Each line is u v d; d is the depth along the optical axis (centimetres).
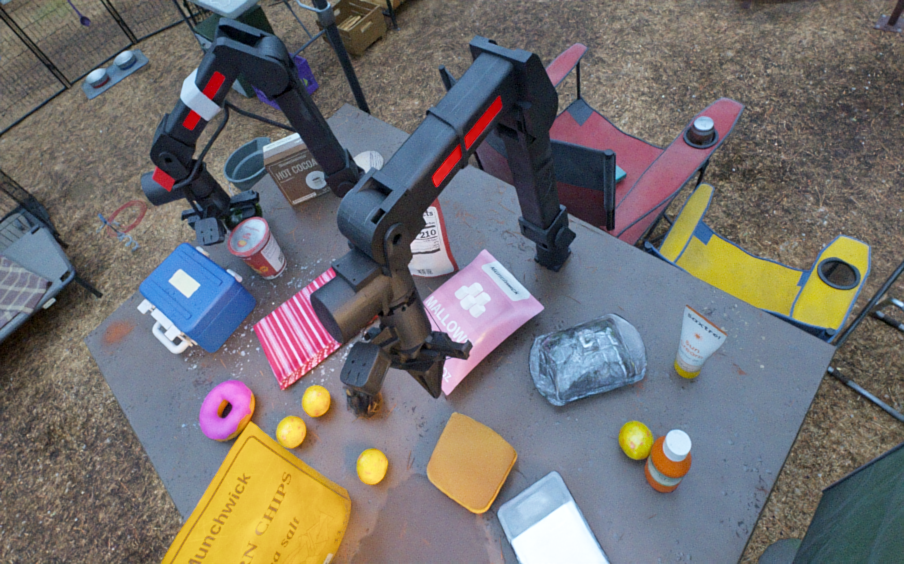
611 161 109.5
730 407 70.0
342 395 85.4
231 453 52.2
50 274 251.7
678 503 65.0
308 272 103.4
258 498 55.0
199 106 80.5
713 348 65.5
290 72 80.2
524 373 80.0
